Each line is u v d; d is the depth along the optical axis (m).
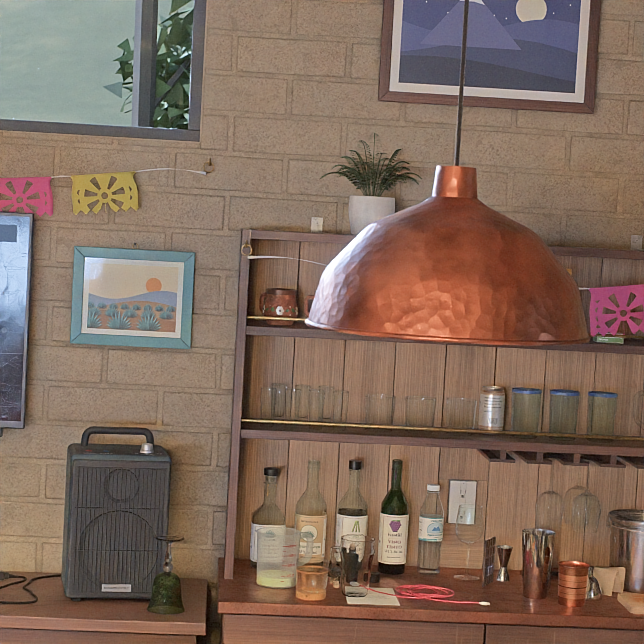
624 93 4.325
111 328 4.273
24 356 4.195
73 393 4.288
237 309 4.160
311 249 4.284
